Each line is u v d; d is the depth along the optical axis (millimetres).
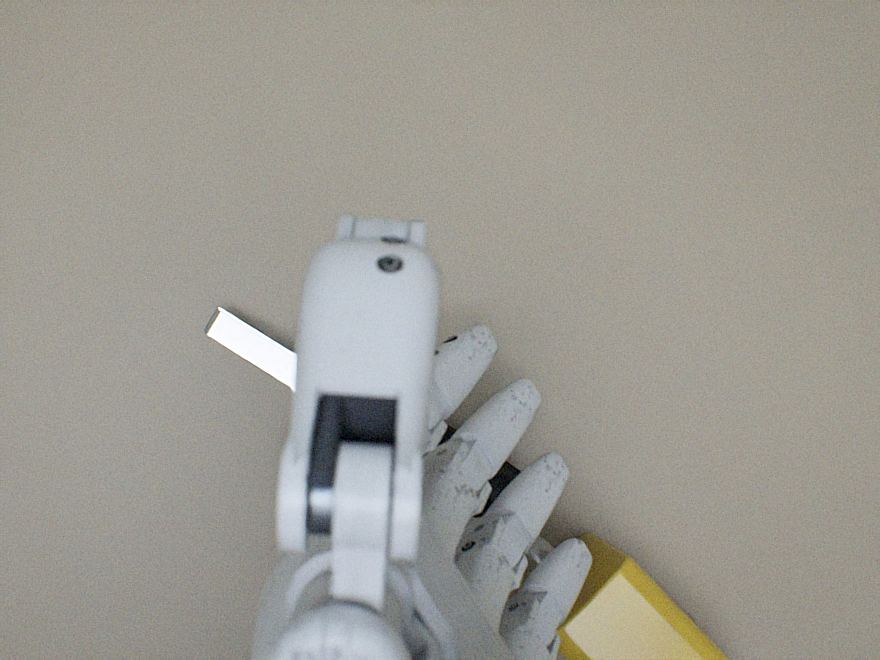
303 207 329
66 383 320
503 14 338
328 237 329
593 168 337
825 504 336
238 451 323
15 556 315
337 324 137
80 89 326
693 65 342
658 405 334
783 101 344
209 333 310
